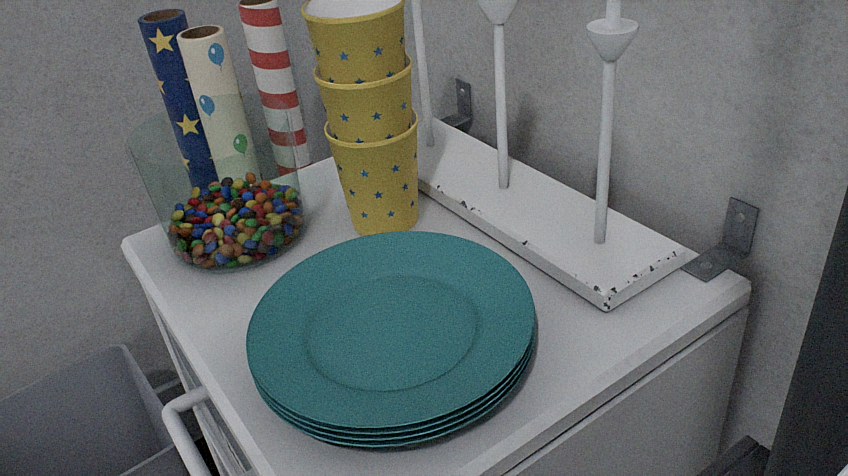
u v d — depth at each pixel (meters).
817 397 0.188
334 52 0.470
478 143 0.641
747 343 0.535
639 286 0.470
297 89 1.098
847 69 0.394
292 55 1.068
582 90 0.576
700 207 0.521
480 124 0.719
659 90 0.510
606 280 0.463
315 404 0.383
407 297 0.467
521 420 0.396
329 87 0.485
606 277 0.465
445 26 0.702
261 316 0.447
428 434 0.374
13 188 0.921
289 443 0.399
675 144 0.517
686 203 0.531
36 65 0.876
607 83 0.429
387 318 0.451
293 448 0.396
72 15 0.875
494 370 0.390
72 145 0.941
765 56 0.431
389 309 0.458
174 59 0.787
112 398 1.036
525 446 0.392
